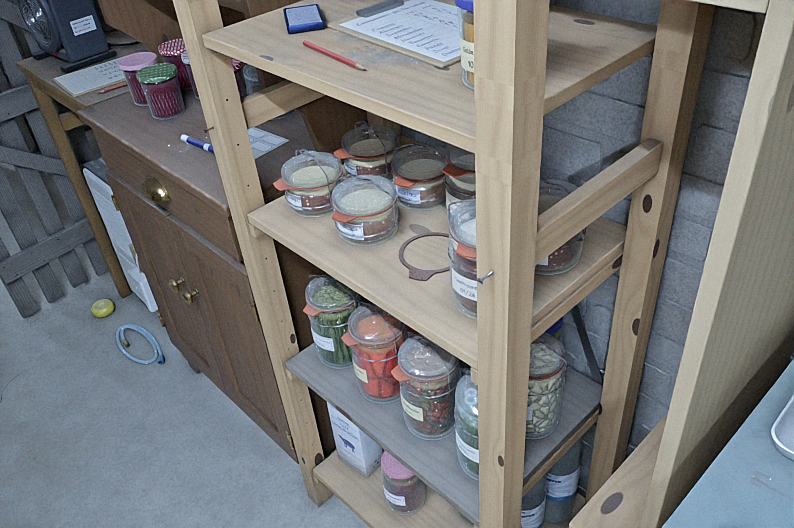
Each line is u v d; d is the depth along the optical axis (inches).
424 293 36.80
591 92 38.52
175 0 37.23
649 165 33.83
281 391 56.39
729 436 33.15
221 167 43.46
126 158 57.64
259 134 53.52
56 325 89.31
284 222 43.42
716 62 32.63
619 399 45.46
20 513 66.96
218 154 42.84
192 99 60.26
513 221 25.98
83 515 66.21
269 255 47.59
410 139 51.03
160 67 56.67
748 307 24.91
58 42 68.15
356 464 60.03
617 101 37.48
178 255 59.54
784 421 26.61
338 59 32.47
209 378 72.58
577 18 34.66
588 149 40.51
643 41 31.53
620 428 46.91
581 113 39.59
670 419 25.71
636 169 32.95
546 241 29.49
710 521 23.92
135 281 74.69
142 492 67.77
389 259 39.45
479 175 25.87
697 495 24.75
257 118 42.90
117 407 77.02
